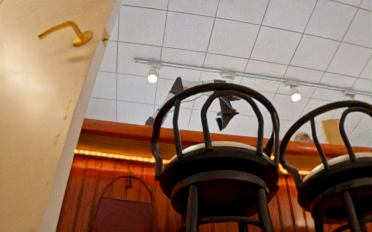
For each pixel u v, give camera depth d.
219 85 1.080
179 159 0.976
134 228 1.139
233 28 2.351
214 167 0.984
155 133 1.206
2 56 0.996
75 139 0.635
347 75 2.690
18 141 0.647
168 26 2.329
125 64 2.570
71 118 0.640
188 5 2.208
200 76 2.682
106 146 1.354
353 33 2.371
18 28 1.124
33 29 1.056
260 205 0.930
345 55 2.528
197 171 0.998
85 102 0.703
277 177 1.050
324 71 2.656
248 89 1.097
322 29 2.352
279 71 2.650
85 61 0.775
